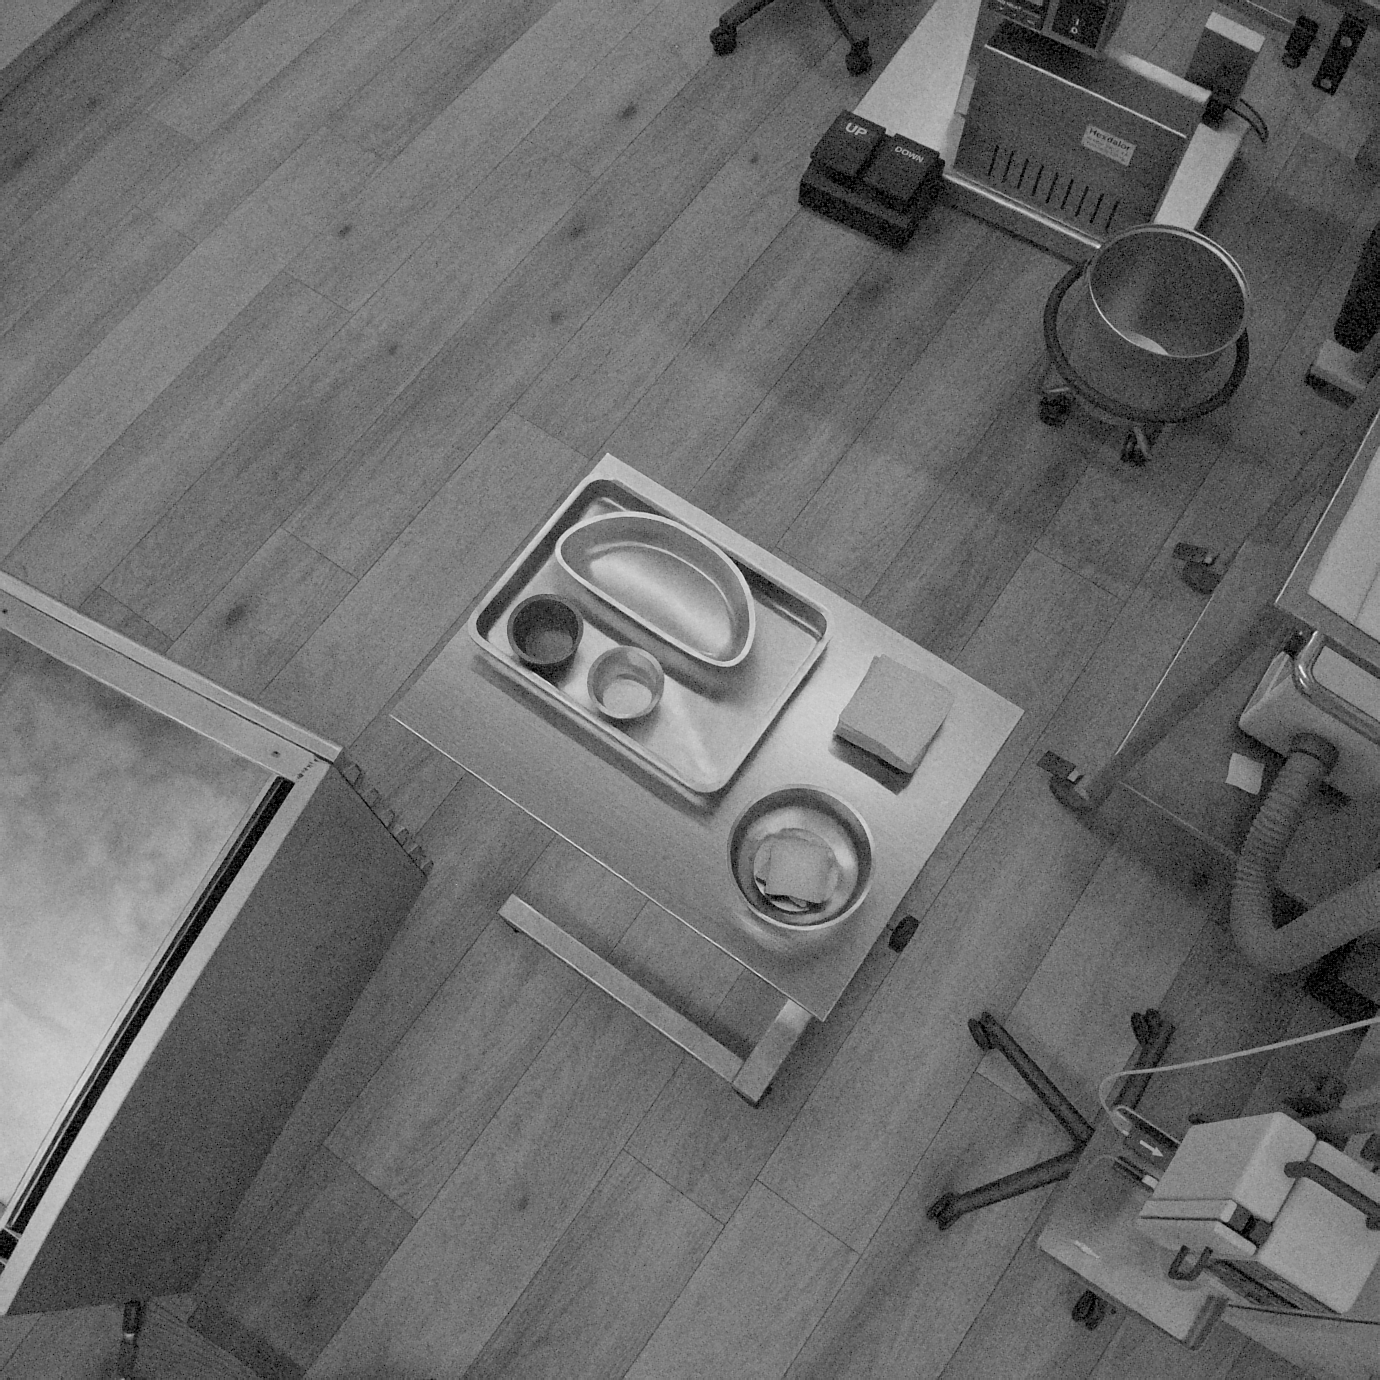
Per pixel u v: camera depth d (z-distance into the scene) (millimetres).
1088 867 2078
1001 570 2266
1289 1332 1533
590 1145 1934
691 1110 1950
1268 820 1806
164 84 2689
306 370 2420
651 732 1178
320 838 1574
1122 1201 1432
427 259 2509
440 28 2729
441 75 2679
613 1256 1879
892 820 1149
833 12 2622
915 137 2502
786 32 2717
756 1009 2002
